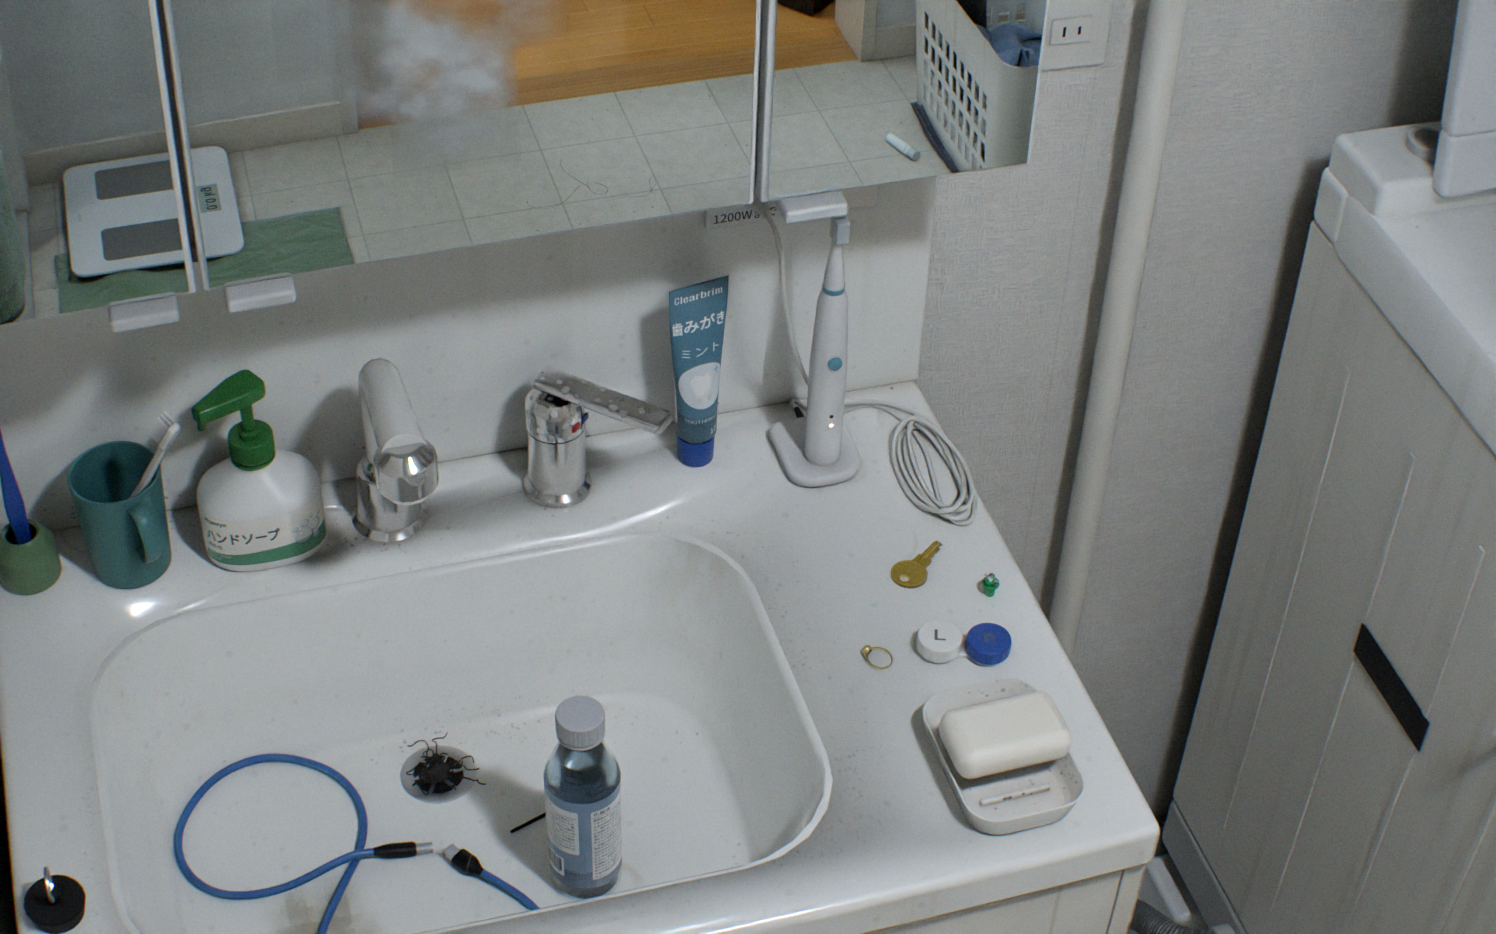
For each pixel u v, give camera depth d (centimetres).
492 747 166.2
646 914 137.9
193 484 163.2
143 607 156.6
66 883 135.8
